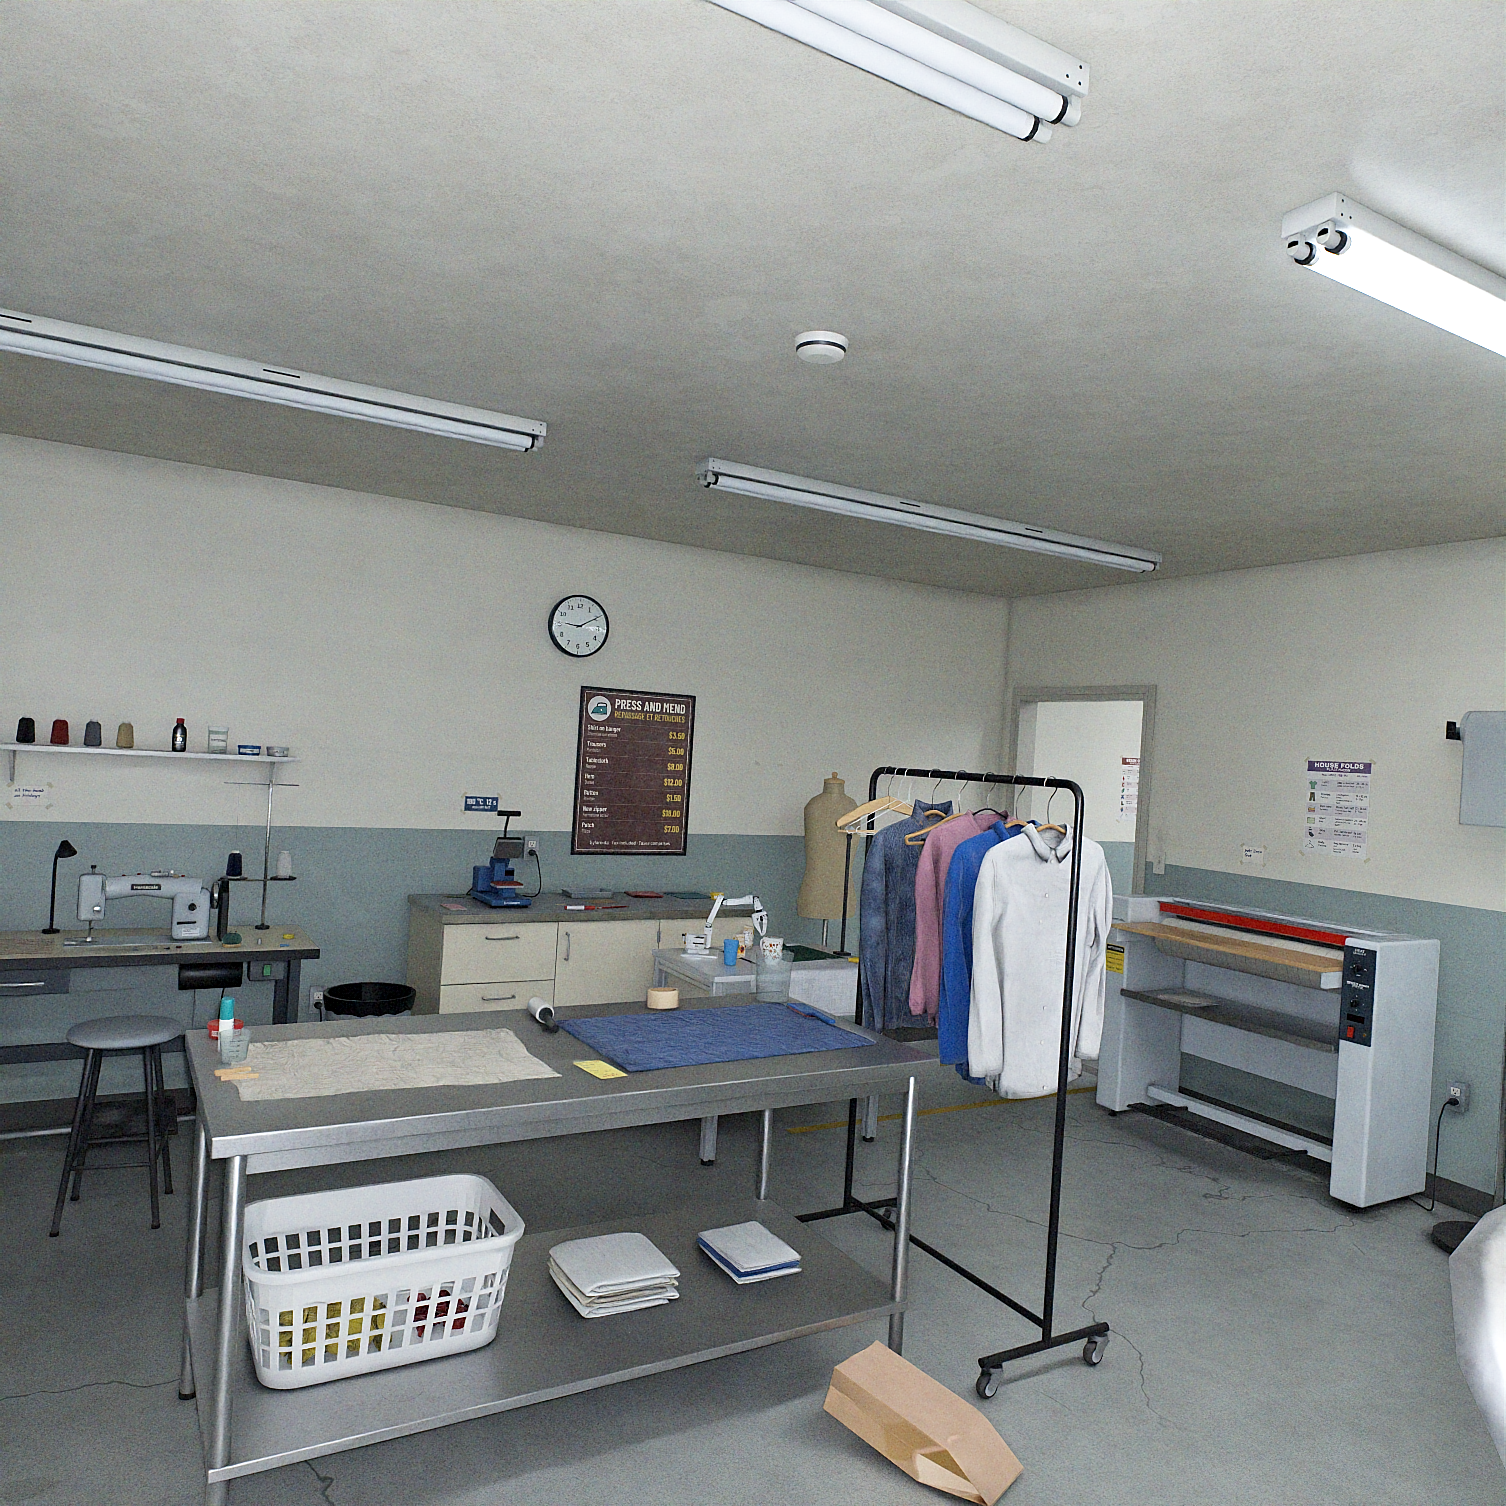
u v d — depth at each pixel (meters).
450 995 4.596
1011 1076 3.028
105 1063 4.482
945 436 3.541
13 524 4.271
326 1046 2.644
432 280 2.565
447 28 1.643
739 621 5.888
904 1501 2.470
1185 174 1.917
